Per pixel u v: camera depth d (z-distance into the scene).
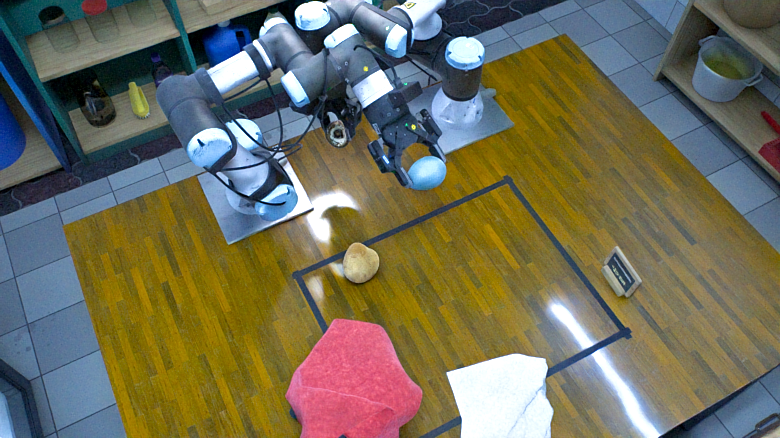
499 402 1.275
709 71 2.542
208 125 1.116
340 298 1.410
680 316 1.390
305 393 1.122
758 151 2.509
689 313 1.394
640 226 1.511
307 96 1.160
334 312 1.393
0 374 1.796
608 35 2.973
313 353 1.172
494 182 1.577
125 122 2.581
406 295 1.415
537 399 1.274
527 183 1.576
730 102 2.649
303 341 1.357
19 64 2.429
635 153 1.626
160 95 1.169
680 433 2.021
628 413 1.280
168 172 2.551
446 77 1.560
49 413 2.047
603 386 1.308
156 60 2.468
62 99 2.559
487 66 1.786
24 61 2.107
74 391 2.085
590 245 1.483
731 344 1.357
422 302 1.406
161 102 1.169
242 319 1.383
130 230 1.501
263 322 1.380
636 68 2.862
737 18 2.363
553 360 1.337
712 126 2.686
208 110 1.148
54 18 2.138
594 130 1.665
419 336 1.364
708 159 2.594
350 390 1.123
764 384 2.105
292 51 1.175
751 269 1.452
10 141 2.435
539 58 1.803
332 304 1.403
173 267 1.450
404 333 1.368
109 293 1.415
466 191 1.562
